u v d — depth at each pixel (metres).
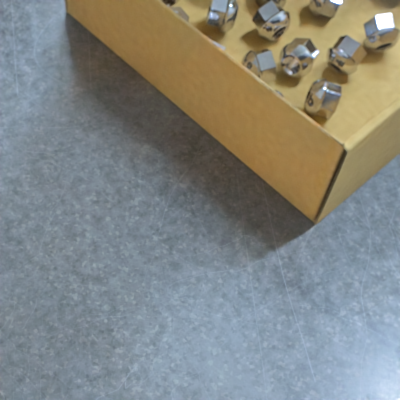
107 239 0.447
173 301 0.430
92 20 0.505
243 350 0.418
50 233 0.449
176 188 0.464
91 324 0.423
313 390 0.409
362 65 0.507
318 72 0.503
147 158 0.473
